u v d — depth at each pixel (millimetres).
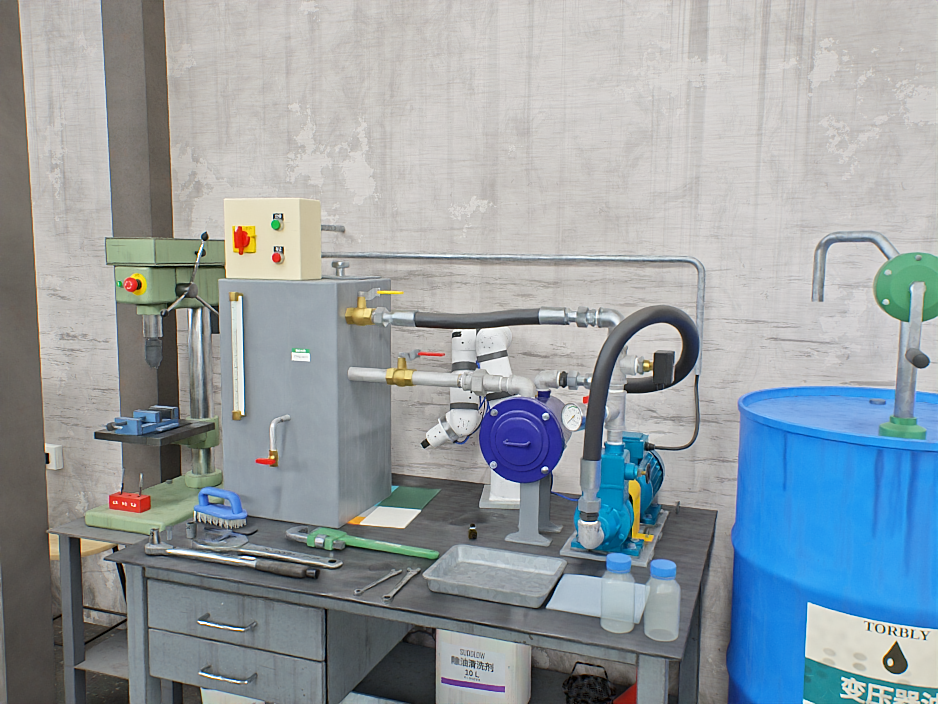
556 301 2311
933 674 1449
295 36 2507
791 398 1922
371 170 2467
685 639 1469
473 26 2310
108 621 3026
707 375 2189
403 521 2073
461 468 2469
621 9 2166
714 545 2231
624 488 1776
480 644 2102
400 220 2451
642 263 2217
